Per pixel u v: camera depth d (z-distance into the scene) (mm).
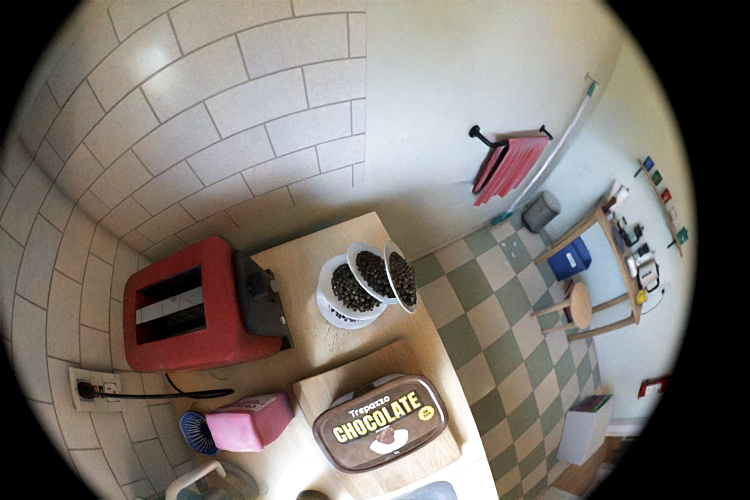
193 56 142
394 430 179
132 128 164
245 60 184
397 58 248
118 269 273
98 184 178
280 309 334
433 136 441
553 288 1131
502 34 192
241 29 142
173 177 276
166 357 163
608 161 513
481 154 574
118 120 138
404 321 351
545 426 568
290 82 239
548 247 1314
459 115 398
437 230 1052
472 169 639
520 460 474
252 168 347
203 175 307
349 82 269
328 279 337
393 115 357
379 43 219
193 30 111
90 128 106
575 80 274
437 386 286
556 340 919
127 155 189
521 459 477
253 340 212
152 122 181
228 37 144
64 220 126
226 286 210
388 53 238
